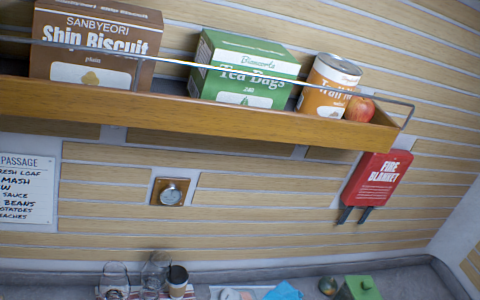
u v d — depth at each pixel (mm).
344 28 849
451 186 1361
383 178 1135
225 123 702
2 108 563
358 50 894
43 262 1008
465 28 951
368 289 1186
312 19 814
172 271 1110
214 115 686
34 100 573
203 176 983
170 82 794
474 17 933
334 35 852
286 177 1073
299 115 741
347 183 1159
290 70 718
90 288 1093
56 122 783
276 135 752
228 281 1268
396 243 1474
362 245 1400
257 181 1047
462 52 992
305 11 799
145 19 602
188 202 1026
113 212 969
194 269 1202
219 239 1143
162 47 763
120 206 964
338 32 855
